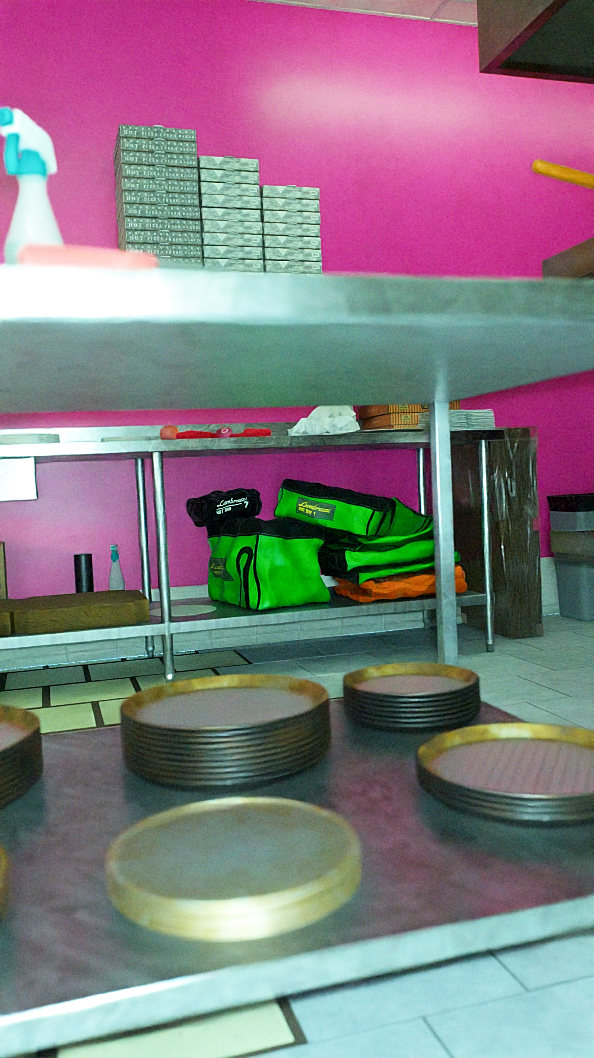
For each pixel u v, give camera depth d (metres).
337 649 3.664
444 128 4.029
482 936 0.786
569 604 4.138
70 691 3.123
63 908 0.841
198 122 3.704
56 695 3.072
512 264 4.161
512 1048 1.077
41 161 1.001
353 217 3.922
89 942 0.775
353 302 0.718
